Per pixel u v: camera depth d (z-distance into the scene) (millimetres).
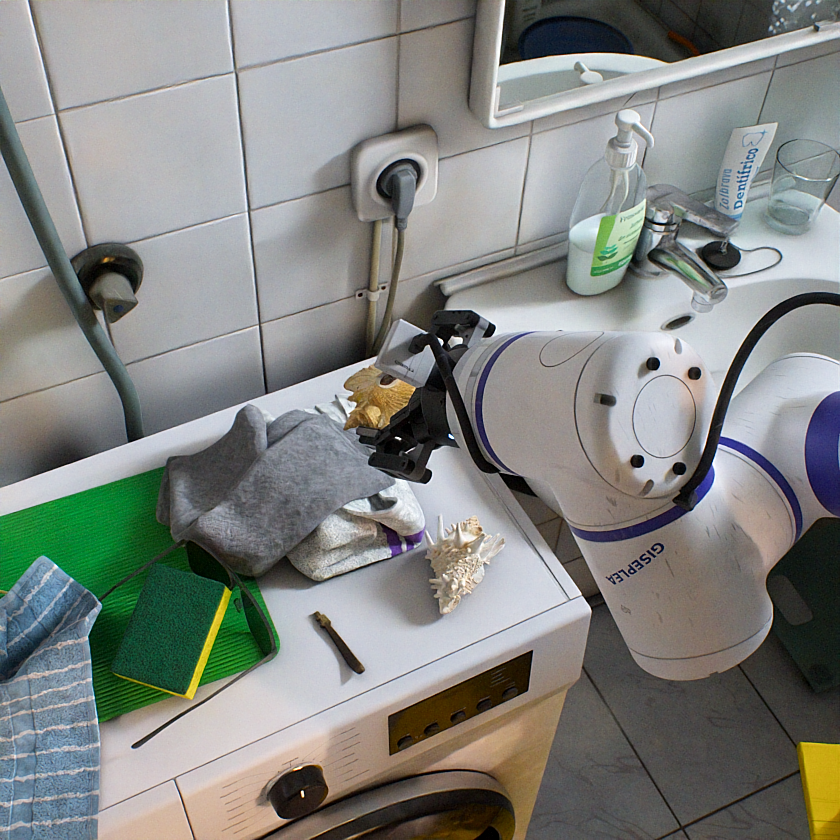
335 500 1086
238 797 1012
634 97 1224
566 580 1112
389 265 1247
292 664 1047
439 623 1078
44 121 949
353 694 1030
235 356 1246
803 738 1939
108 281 1059
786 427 788
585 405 678
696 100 1269
